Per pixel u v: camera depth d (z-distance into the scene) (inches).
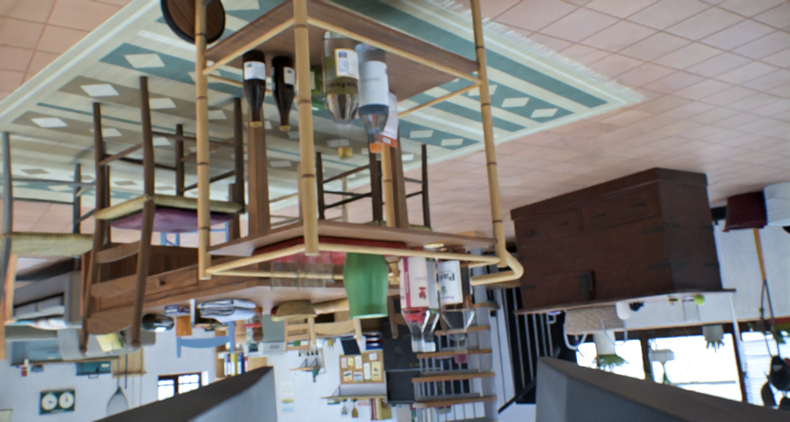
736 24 96.70
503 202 204.87
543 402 3.82
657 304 256.62
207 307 113.08
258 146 104.02
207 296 105.74
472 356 310.92
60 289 243.25
